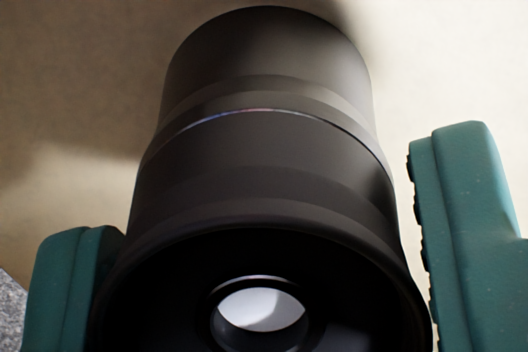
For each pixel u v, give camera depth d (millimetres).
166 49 172
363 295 135
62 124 180
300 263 132
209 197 126
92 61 173
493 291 118
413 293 126
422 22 168
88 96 177
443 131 144
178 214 126
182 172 135
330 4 167
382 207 137
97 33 170
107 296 127
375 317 137
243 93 144
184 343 140
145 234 126
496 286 119
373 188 138
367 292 134
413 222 190
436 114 178
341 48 164
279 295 139
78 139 182
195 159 136
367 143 145
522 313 115
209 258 132
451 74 173
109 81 175
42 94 177
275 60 154
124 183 187
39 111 179
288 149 134
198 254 131
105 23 169
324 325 135
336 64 159
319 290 134
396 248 131
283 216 120
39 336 139
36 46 172
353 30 169
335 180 133
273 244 130
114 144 182
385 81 174
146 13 168
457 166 137
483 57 171
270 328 142
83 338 136
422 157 141
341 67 159
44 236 194
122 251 132
